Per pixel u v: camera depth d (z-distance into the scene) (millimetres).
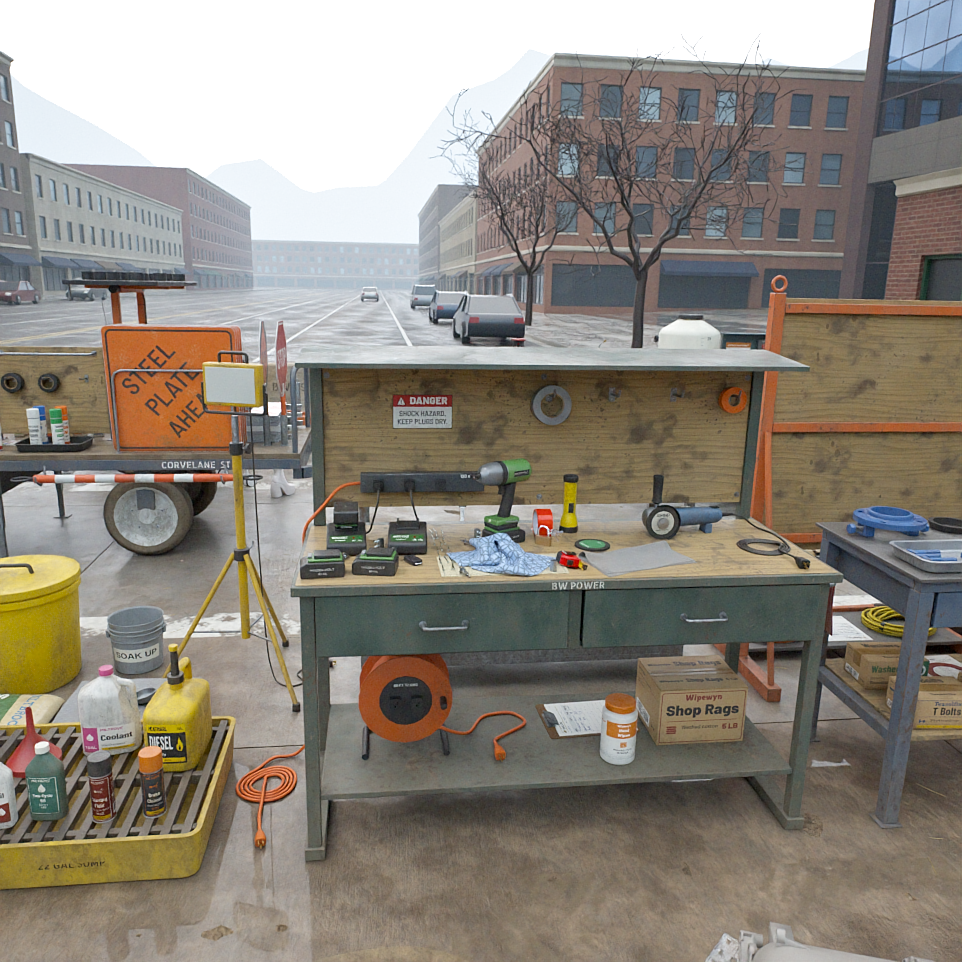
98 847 2272
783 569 2406
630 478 2858
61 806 2354
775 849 2509
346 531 2484
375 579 2259
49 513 5944
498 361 2478
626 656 3515
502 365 2435
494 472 2488
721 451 2874
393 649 2273
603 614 2325
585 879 2364
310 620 2249
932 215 12540
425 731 2602
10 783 2304
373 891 2303
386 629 2256
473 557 2435
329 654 2254
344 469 2729
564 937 2153
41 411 4975
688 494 2898
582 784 2491
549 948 2116
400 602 2242
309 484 6947
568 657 3482
